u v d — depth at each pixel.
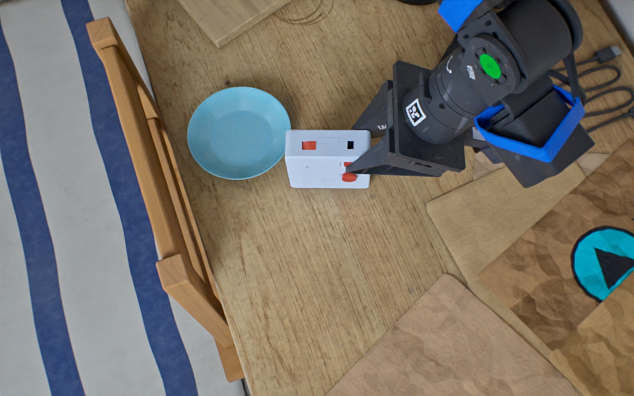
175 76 0.866
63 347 1.490
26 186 1.628
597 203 0.781
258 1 0.881
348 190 0.803
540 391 0.712
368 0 0.895
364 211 0.793
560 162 0.564
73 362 1.478
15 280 1.548
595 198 0.783
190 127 0.817
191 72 0.867
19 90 1.721
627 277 0.749
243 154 0.820
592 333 0.729
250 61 0.870
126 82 0.793
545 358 0.725
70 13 1.793
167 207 0.759
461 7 0.507
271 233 0.788
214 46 0.880
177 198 0.930
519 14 0.500
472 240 0.773
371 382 0.725
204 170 0.819
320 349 0.740
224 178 0.815
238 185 0.811
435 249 0.774
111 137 1.661
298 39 0.878
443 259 0.769
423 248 0.775
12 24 1.788
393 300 0.755
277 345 0.743
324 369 0.732
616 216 0.775
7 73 1.740
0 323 1.514
